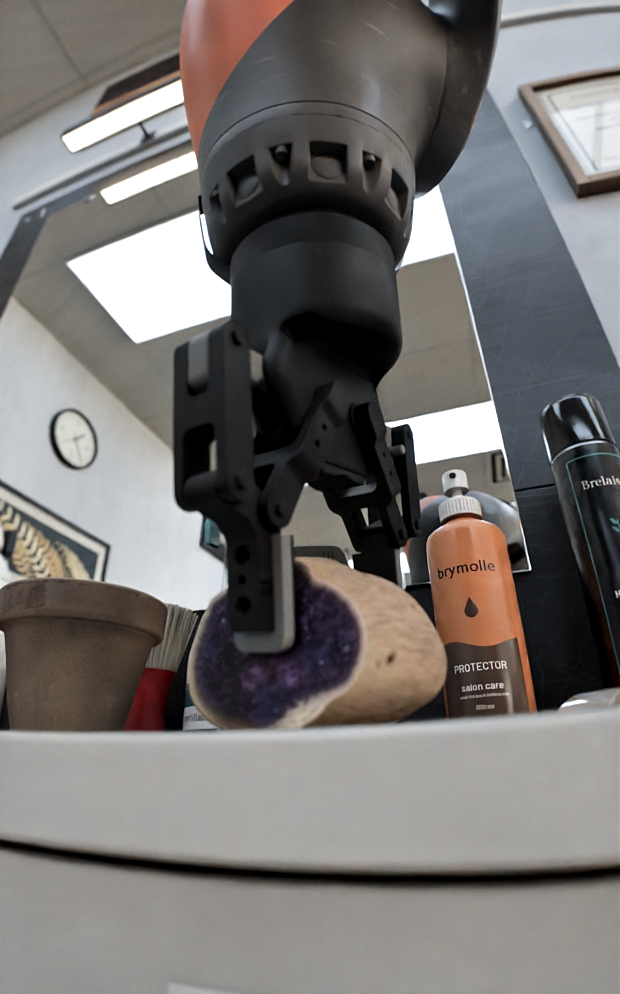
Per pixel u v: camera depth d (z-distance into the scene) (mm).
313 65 194
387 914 99
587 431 374
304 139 190
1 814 129
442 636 342
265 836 108
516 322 560
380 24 203
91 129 1080
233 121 201
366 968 96
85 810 123
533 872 104
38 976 112
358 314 192
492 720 106
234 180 207
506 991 86
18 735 140
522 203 644
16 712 293
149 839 115
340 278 191
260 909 107
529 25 937
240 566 165
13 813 128
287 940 102
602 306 567
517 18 937
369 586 169
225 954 104
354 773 108
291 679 161
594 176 633
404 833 100
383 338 205
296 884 108
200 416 159
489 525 361
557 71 819
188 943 108
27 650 299
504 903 94
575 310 543
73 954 113
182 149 1054
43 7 1390
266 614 160
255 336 194
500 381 533
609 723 97
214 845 110
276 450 182
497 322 569
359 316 192
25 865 128
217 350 158
